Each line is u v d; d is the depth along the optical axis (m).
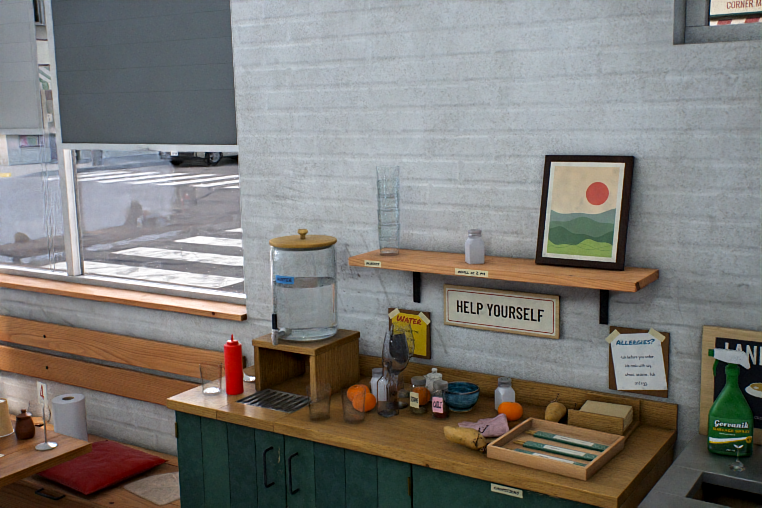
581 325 2.620
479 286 2.781
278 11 3.037
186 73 3.407
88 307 3.794
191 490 2.895
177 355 3.511
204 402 2.817
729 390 2.295
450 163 2.771
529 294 2.679
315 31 2.968
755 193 2.314
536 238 2.655
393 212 2.909
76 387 3.915
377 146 2.905
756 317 2.358
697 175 2.383
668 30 2.369
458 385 2.747
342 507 2.566
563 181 2.549
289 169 3.112
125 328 3.689
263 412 2.713
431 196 2.825
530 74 2.590
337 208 3.027
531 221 2.655
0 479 2.740
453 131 2.749
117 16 3.562
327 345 2.808
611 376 2.584
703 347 2.420
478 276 2.537
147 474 3.461
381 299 2.985
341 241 3.038
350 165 2.972
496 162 2.688
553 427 2.481
